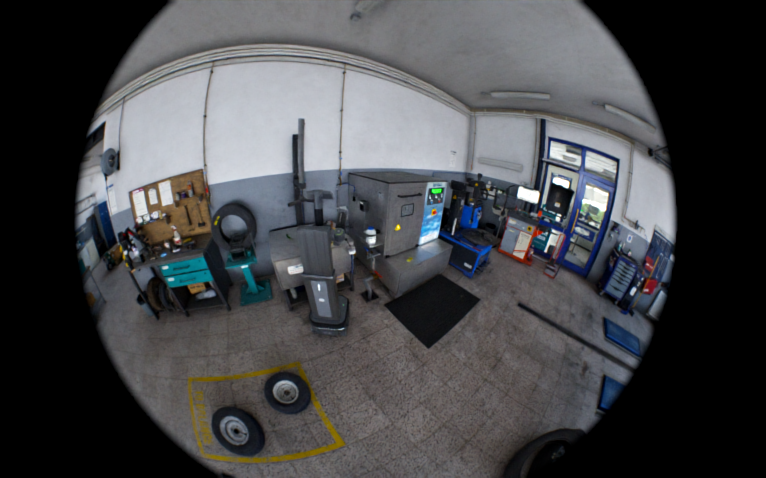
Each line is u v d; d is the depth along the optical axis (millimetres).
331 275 1288
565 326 1115
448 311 1876
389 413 792
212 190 1524
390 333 1616
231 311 1505
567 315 1261
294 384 896
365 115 2377
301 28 1049
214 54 768
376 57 1938
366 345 1464
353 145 2455
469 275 2479
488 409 642
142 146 598
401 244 2233
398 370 1199
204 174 1398
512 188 3393
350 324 1708
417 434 580
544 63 824
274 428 479
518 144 2990
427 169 3515
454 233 2744
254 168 1788
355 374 1149
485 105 3207
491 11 507
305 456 312
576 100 1020
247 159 1696
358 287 2301
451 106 3300
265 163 1851
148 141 657
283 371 1041
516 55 1005
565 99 1228
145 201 827
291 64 1500
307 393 843
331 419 702
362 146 2542
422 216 2300
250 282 1809
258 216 2003
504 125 3144
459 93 2939
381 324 1731
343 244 1894
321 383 1017
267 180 1938
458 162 4113
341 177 2517
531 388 638
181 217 1288
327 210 2577
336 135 2257
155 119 626
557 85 1056
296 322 1628
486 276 2487
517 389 709
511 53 1019
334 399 888
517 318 1565
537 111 2289
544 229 2405
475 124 3771
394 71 2278
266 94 1517
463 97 3111
